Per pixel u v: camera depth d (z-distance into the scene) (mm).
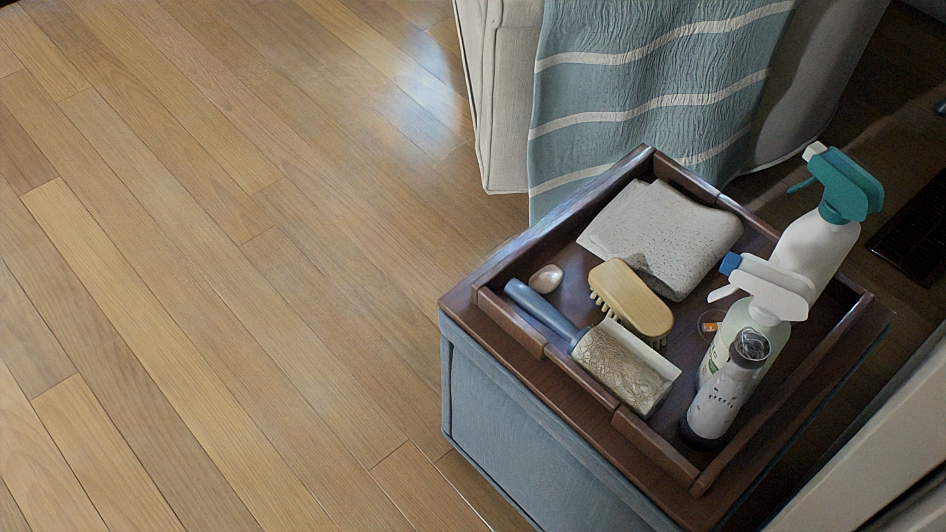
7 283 1388
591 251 955
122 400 1261
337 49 1787
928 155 1635
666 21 1109
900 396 489
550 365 866
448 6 1892
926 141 1659
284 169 1566
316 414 1256
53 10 1844
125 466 1197
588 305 914
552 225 939
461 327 908
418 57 1778
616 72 1164
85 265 1416
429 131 1639
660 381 803
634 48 1129
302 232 1473
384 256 1445
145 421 1241
